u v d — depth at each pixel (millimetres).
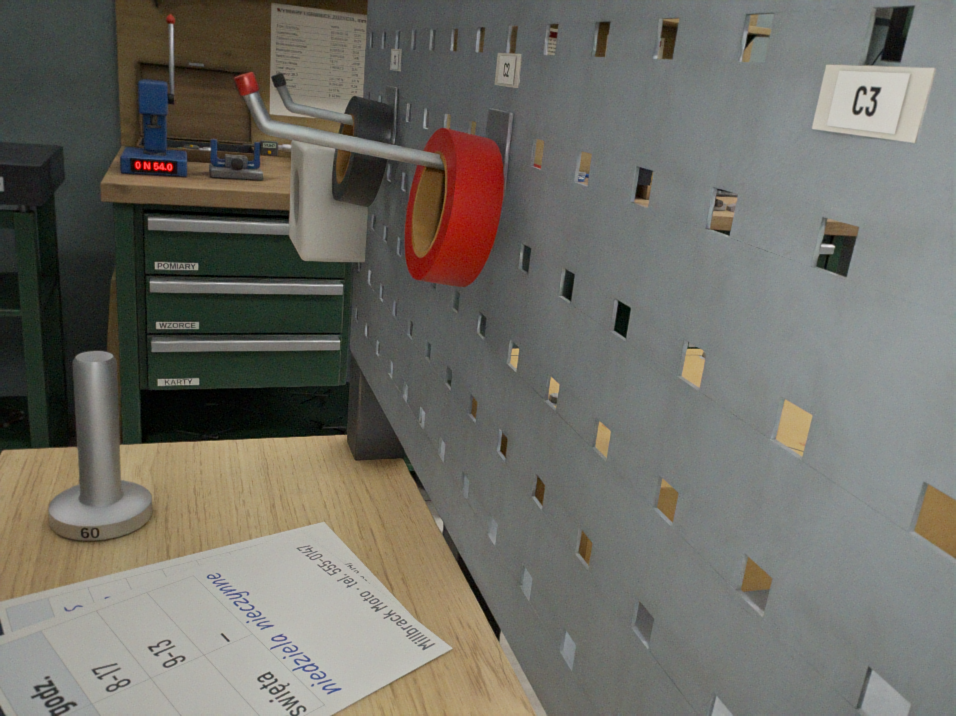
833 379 162
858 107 154
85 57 2274
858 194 155
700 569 204
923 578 143
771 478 179
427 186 345
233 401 2502
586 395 261
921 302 142
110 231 2439
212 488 590
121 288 1847
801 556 171
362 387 634
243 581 489
